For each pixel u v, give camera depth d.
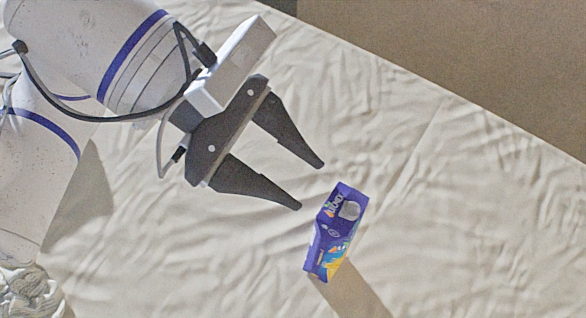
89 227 0.646
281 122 0.482
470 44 1.023
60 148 0.473
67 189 0.674
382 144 0.711
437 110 0.742
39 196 0.449
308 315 0.590
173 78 0.413
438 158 0.700
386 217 0.654
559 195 0.669
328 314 0.590
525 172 0.688
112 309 0.591
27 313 0.571
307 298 0.600
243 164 0.450
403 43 1.130
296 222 0.651
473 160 0.698
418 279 0.611
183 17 0.842
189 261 0.624
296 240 0.639
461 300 0.596
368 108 0.743
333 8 1.169
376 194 0.671
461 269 0.617
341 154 0.703
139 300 0.597
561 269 0.613
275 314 0.590
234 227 0.648
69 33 0.398
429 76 1.160
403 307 0.594
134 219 0.652
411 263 0.622
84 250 0.629
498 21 0.939
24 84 0.477
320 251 0.528
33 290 0.590
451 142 0.714
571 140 1.041
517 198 0.667
